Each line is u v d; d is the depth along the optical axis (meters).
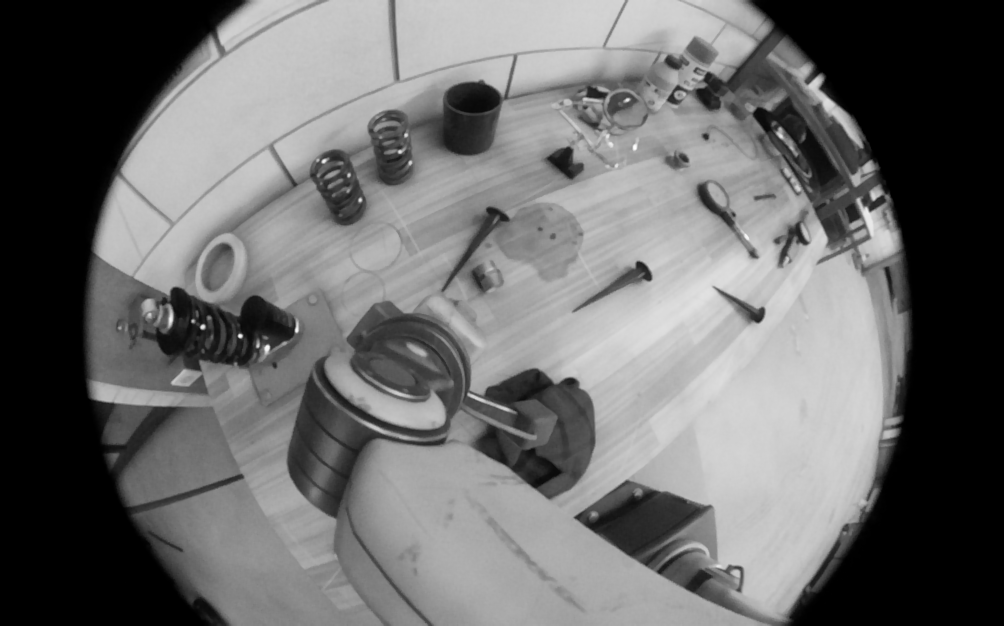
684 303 0.476
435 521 0.058
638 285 0.469
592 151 0.411
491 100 0.416
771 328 0.503
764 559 1.323
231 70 0.166
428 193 0.451
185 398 0.759
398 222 0.438
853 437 1.666
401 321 0.176
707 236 0.509
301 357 0.383
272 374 0.373
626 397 0.438
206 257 0.364
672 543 0.360
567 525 0.078
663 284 0.476
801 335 1.631
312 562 0.338
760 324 0.499
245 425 0.361
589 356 0.441
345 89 0.326
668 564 0.330
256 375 0.369
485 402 0.200
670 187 0.515
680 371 0.456
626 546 0.393
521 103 0.505
